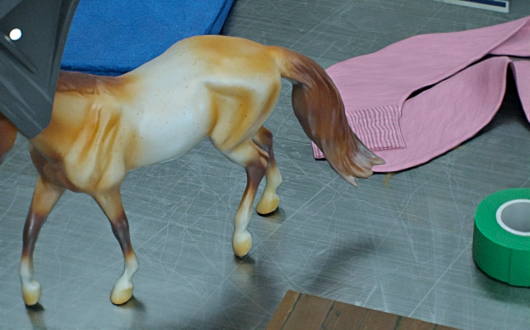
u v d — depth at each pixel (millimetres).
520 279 730
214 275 751
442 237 770
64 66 899
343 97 884
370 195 804
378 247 765
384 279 743
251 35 955
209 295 738
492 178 812
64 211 802
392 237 772
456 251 760
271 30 960
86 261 764
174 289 743
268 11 981
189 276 751
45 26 607
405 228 778
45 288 747
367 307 725
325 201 800
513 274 730
